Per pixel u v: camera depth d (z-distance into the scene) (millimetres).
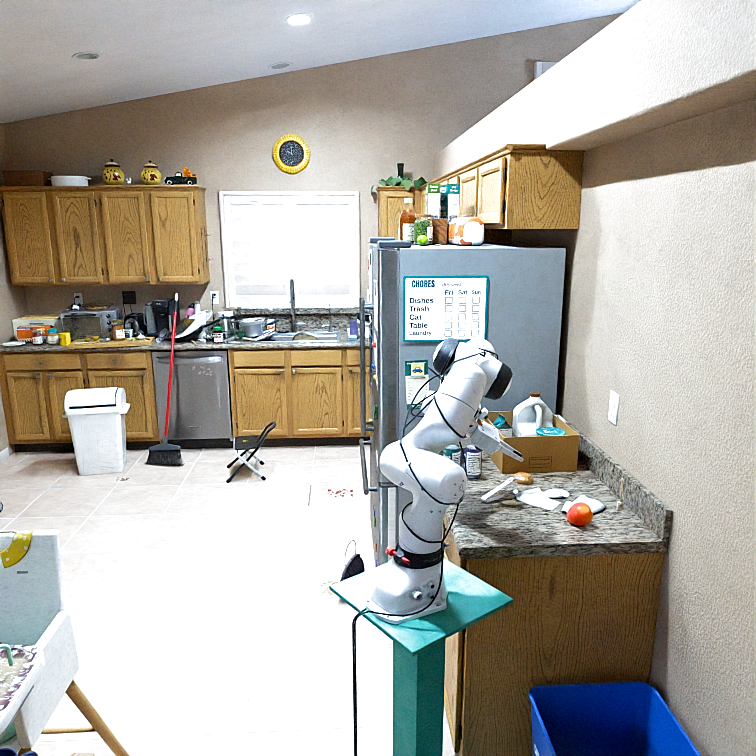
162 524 4000
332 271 5593
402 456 1545
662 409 1937
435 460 1487
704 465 1715
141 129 5245
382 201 5181
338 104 5290
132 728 2373
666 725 1843
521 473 2351
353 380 5218
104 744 2300
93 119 5205
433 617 1528
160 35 3805
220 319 5155
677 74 1511
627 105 1777
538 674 2010
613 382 2287
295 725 2388
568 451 2422
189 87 5128
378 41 4797
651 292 1994
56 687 1764
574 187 2549
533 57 5293
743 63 1263
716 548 1665
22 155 5237
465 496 2224
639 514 2053
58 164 5270
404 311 2652
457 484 1453
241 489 4530
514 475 2355
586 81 2069
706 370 1698
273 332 5379
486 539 1919
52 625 1782
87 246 5136
